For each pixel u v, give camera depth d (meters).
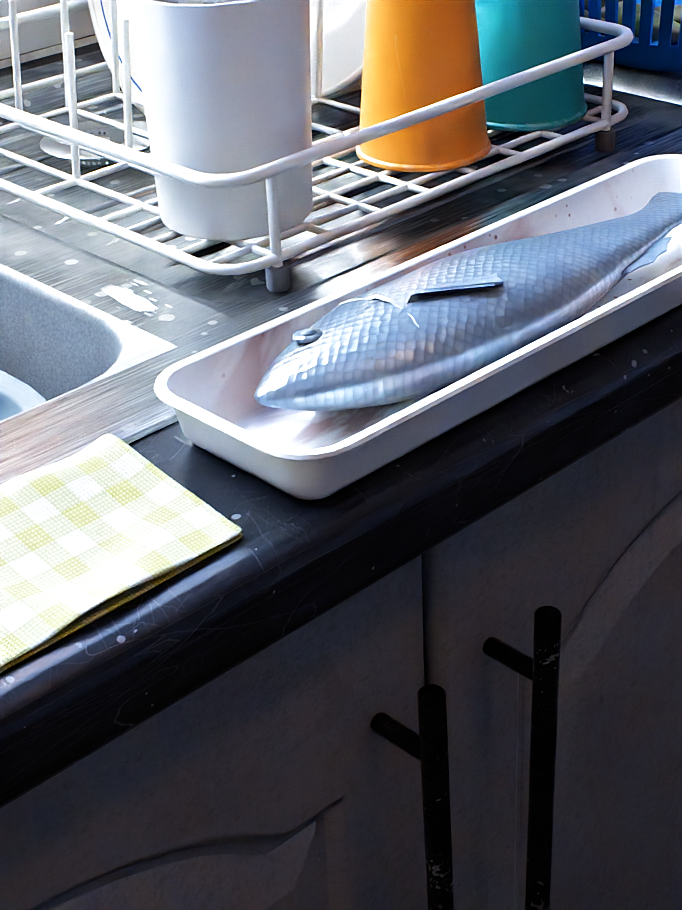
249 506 0.568
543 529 0.707
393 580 0.640
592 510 0.732
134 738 0.562
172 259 0.749
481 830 0.761
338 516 0.561
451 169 0.833
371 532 0.568
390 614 0.647
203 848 0.624
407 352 0.594
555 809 0.810
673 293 0.677
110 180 0.900
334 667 0.632
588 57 0.851
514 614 0.715
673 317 0.688
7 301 0.770
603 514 0.740
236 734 0.602
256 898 0.653
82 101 1.036
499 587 0.698
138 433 0.615
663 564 0.802
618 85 1.002
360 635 0.637
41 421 0.627
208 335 0.689
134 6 0.717
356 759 0.665
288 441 0.604
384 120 0.823
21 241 0.797
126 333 0.696
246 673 0.594
